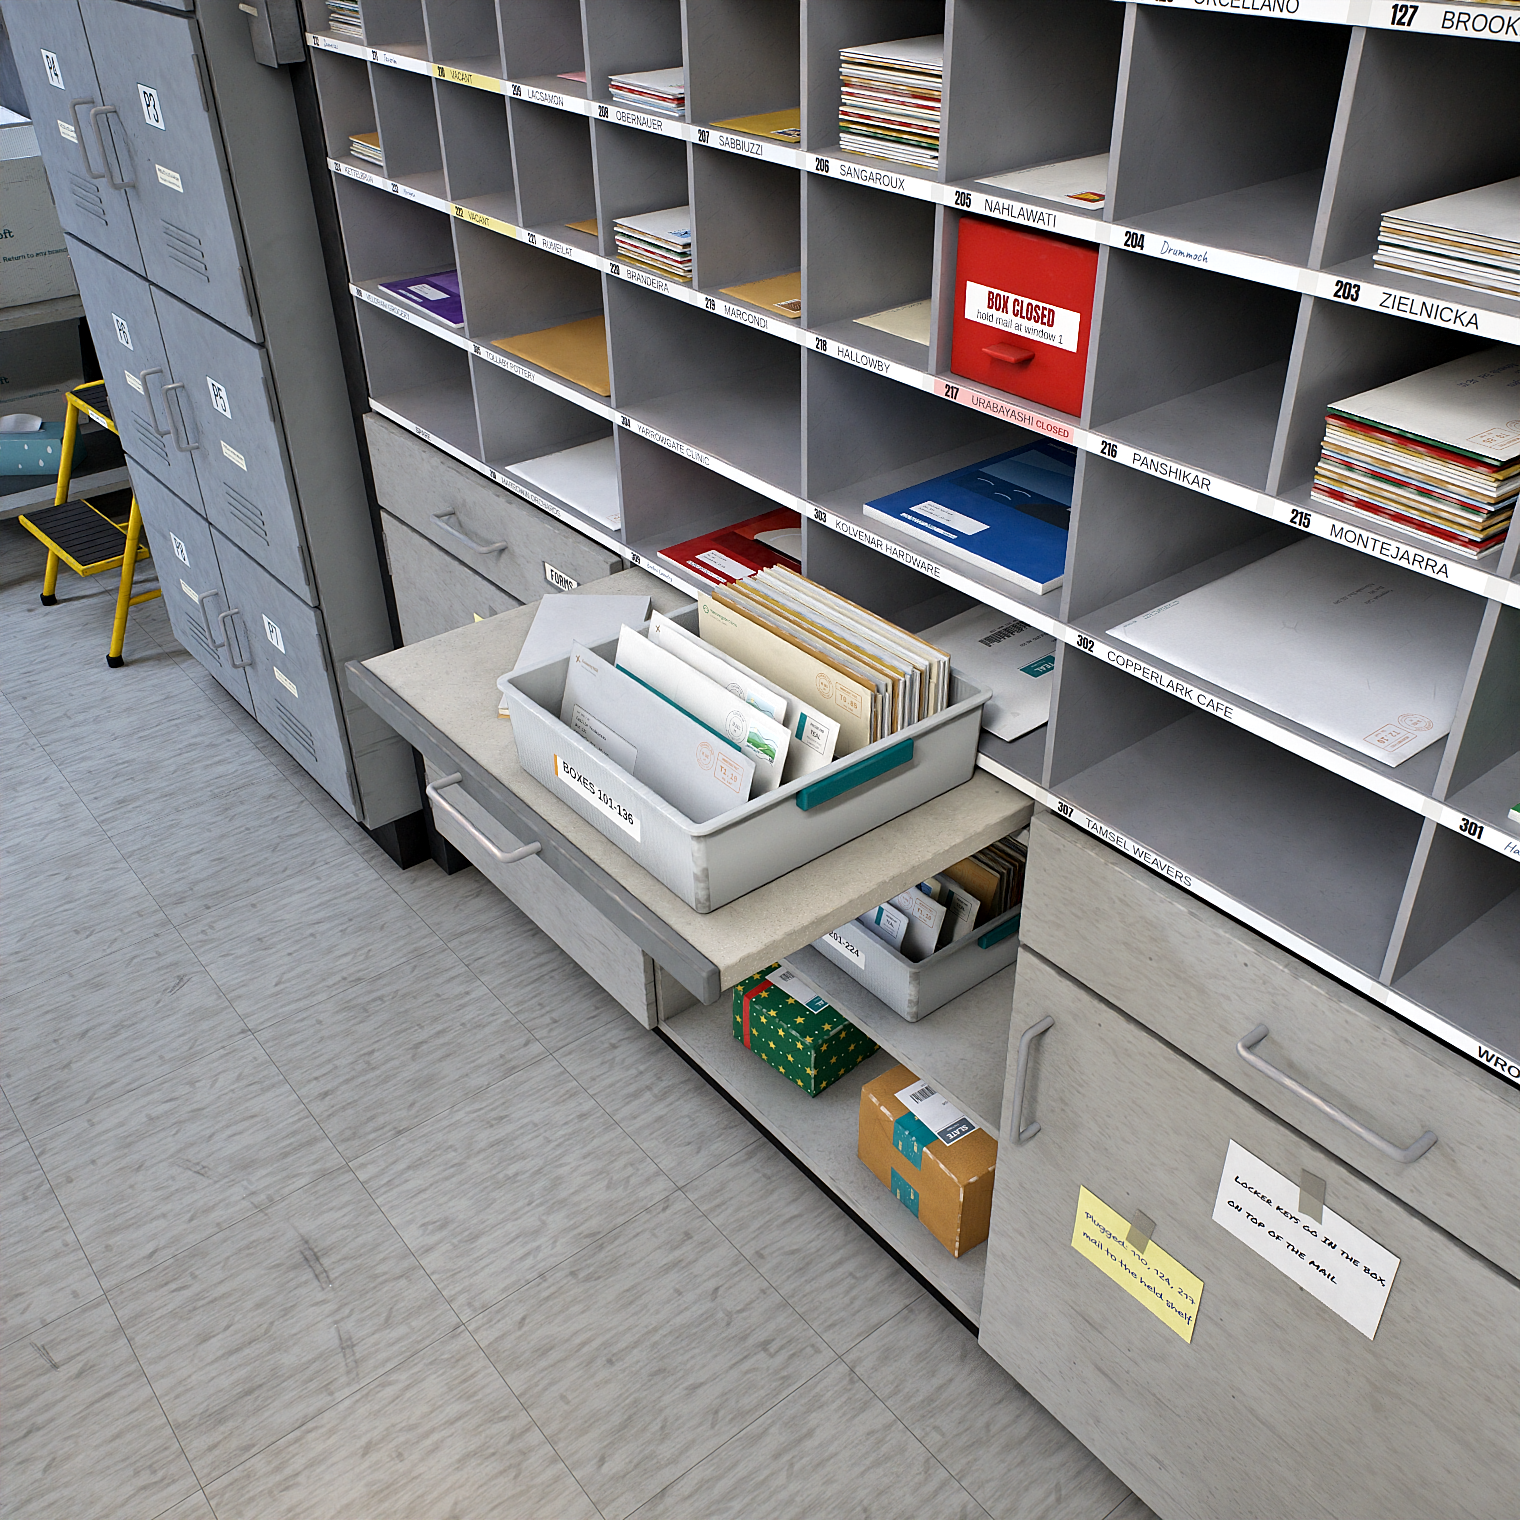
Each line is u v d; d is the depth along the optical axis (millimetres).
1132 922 1111
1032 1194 1353
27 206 3054
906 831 1154
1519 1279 946
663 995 1898
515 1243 1780
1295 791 1152
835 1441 1561
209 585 2499
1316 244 819
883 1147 1657
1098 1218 1284
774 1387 1614
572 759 1140
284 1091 1995
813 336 1182
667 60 1339
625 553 1550
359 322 1882
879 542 1210
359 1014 2118
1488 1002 951
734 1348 1655
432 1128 1935
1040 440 1350
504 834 2085
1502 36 705
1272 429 989
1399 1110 973
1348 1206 1042
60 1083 2015
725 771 1073
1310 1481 1187
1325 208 807
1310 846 1092
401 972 2191
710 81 1207
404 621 2092
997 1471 1531
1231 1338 1200
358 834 2483
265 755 2693
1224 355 1057
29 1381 1639
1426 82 811
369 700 1364
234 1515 1507
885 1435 1566
